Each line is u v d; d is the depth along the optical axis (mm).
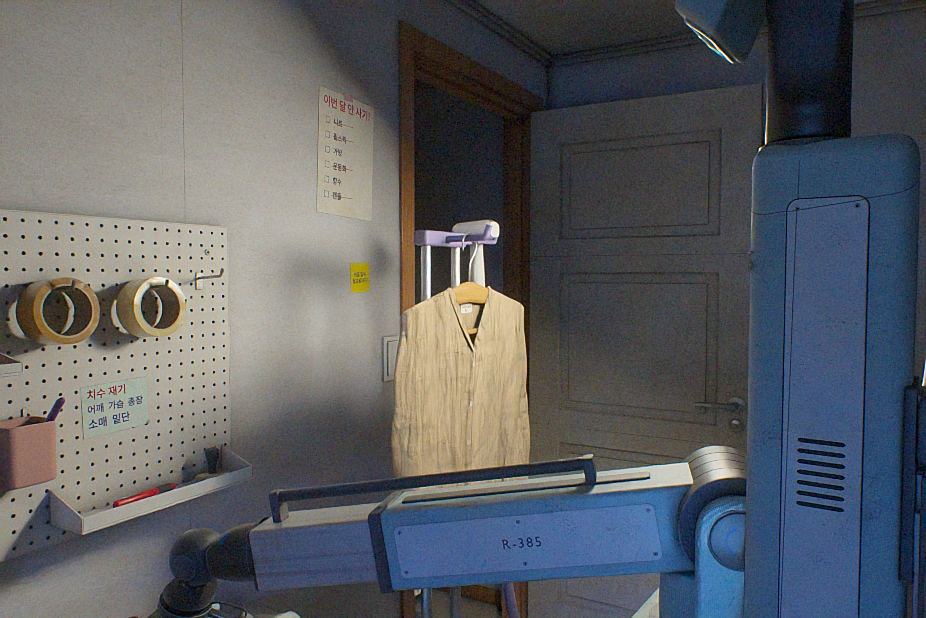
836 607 512
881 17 2225
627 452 2504
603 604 2572
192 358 1320
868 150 491
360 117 1770
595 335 2541
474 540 781
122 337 1195
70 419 1119
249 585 1484
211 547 885
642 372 2459
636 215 2448
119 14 1198
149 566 1273
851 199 497
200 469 1342
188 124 1324
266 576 857
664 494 729
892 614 495
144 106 1243
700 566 682
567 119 2560
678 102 2359
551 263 2614
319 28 1632
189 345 1314
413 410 1296
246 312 1459
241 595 1465
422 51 1990
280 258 1540
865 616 503
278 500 881
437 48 2058
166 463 1276
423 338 1326
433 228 3105
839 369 505
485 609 2973
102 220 1158
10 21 1046
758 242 536
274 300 1528
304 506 1625
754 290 541
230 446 1405
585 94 2728
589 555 750
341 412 1733
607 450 2541
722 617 678
